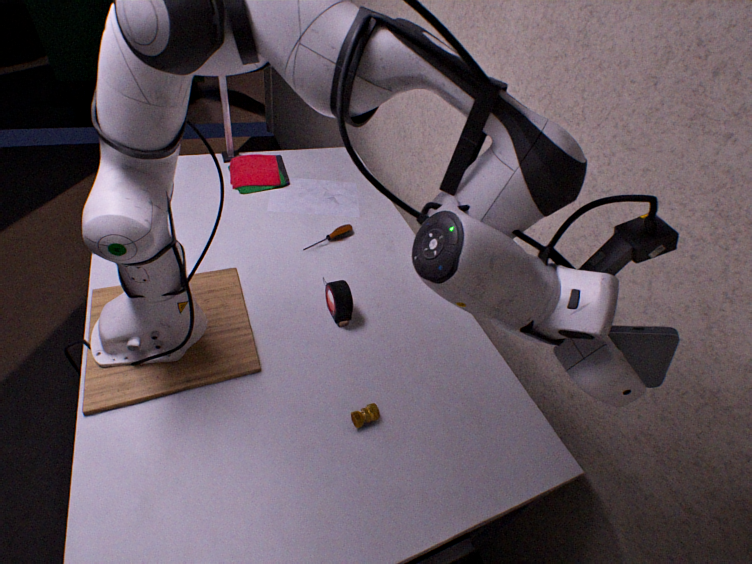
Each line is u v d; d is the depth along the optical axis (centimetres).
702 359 63.0
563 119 78.3
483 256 36.7
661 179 63.9
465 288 37.6
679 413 67.7
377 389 88.4
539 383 97.2
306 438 78.4
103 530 63.4
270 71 299.3
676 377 67.1
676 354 66.5
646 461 74.8
